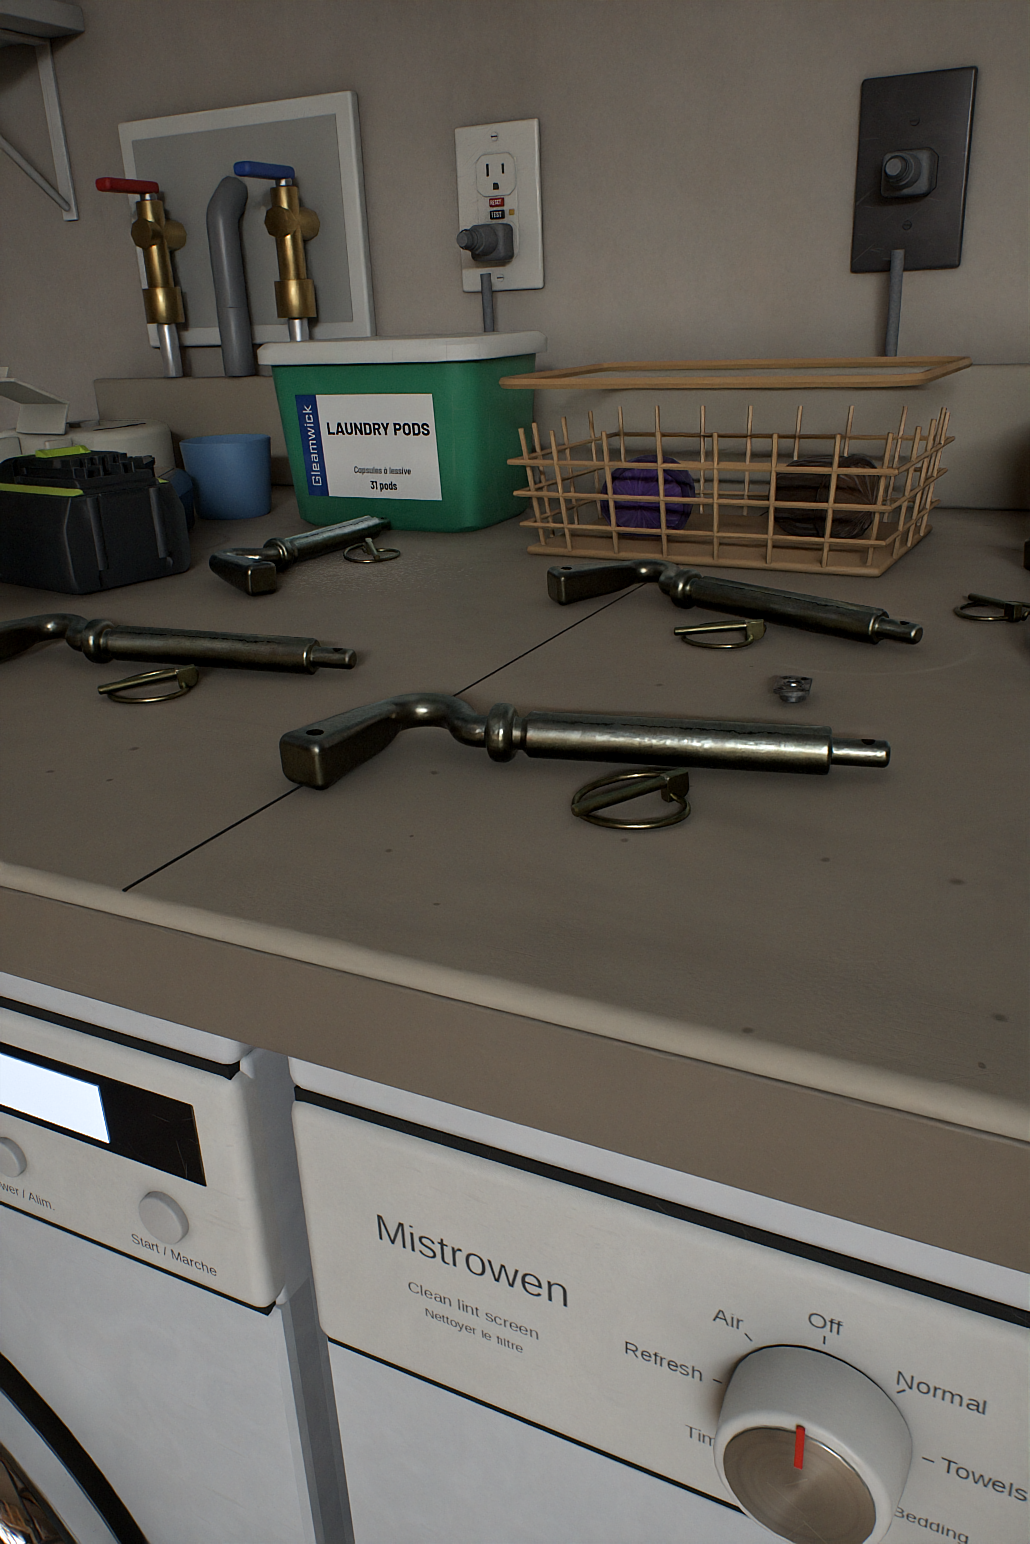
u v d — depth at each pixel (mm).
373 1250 374
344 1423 422
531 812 346
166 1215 412
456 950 273
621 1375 342
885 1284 292
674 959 266
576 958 268
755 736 359
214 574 684
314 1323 442
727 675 462
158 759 400
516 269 900
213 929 293
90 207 1064
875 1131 224
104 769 394
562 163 862
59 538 624
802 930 275
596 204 861
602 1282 332
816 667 467
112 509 640
